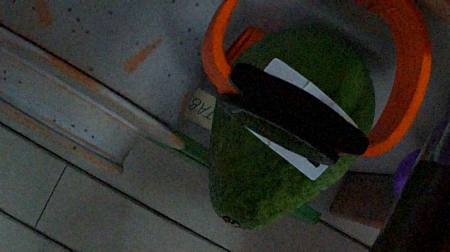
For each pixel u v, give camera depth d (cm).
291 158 25.8
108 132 26.3
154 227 58.0
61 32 22.7
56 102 24.2
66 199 55.0
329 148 18.7
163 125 26.2
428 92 29.2
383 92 32.8
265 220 27.7
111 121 26.1
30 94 23.8
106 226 56.5
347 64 26.3
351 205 57.5
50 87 23.9
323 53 26.0
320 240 63.5
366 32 25.9
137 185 57.0
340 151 19.0
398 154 44.9
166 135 26.8
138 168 56.9
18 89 23.7
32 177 53.7
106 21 23.3
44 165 53.9
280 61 25.4
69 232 55.4
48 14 22.5
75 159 54.8
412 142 39.6
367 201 54.6
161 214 59.2
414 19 19.9
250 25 33.2
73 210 55.3
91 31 23.1
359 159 54.6
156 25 24.6
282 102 17.7
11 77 23.6
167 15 24.8
